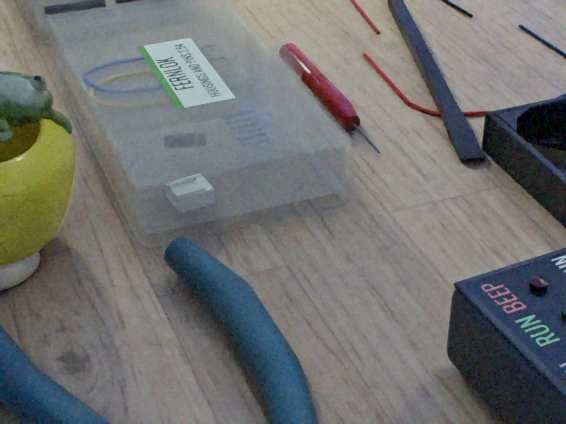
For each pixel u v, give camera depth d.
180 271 0.312
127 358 0.292
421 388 0.282
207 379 0.285
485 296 0.269
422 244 0.334
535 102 0.377
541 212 0.348
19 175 0.298
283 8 0.481
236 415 0.274
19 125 0.317
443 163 0.373
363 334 0.300
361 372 0.287
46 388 0.265
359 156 0.377
